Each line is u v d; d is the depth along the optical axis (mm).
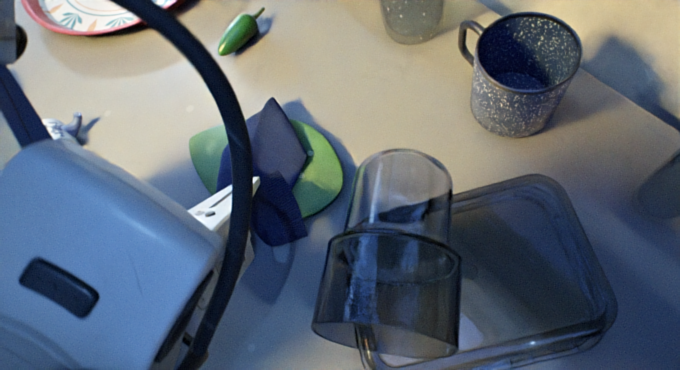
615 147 372
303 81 461
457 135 404
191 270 120
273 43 490
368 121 427
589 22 429
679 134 367
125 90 504
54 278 114
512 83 410
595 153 373
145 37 533
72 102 512
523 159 383
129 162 461
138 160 460
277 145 408
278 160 405
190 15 534
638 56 411
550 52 370
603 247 342
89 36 553
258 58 486
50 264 116
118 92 505
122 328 119
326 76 458
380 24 473
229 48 478
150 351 121
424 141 407
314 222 395
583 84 401
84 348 119
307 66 468
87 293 116
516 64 405
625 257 337
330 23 487
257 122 419
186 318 142
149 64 514
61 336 118
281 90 462
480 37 345
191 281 120
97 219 115
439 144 403
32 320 117
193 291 122
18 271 115
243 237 133
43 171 114
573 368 314
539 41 369
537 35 364
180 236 121
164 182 443
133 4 101
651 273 329
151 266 118
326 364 345
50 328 117
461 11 460
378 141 416
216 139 442
